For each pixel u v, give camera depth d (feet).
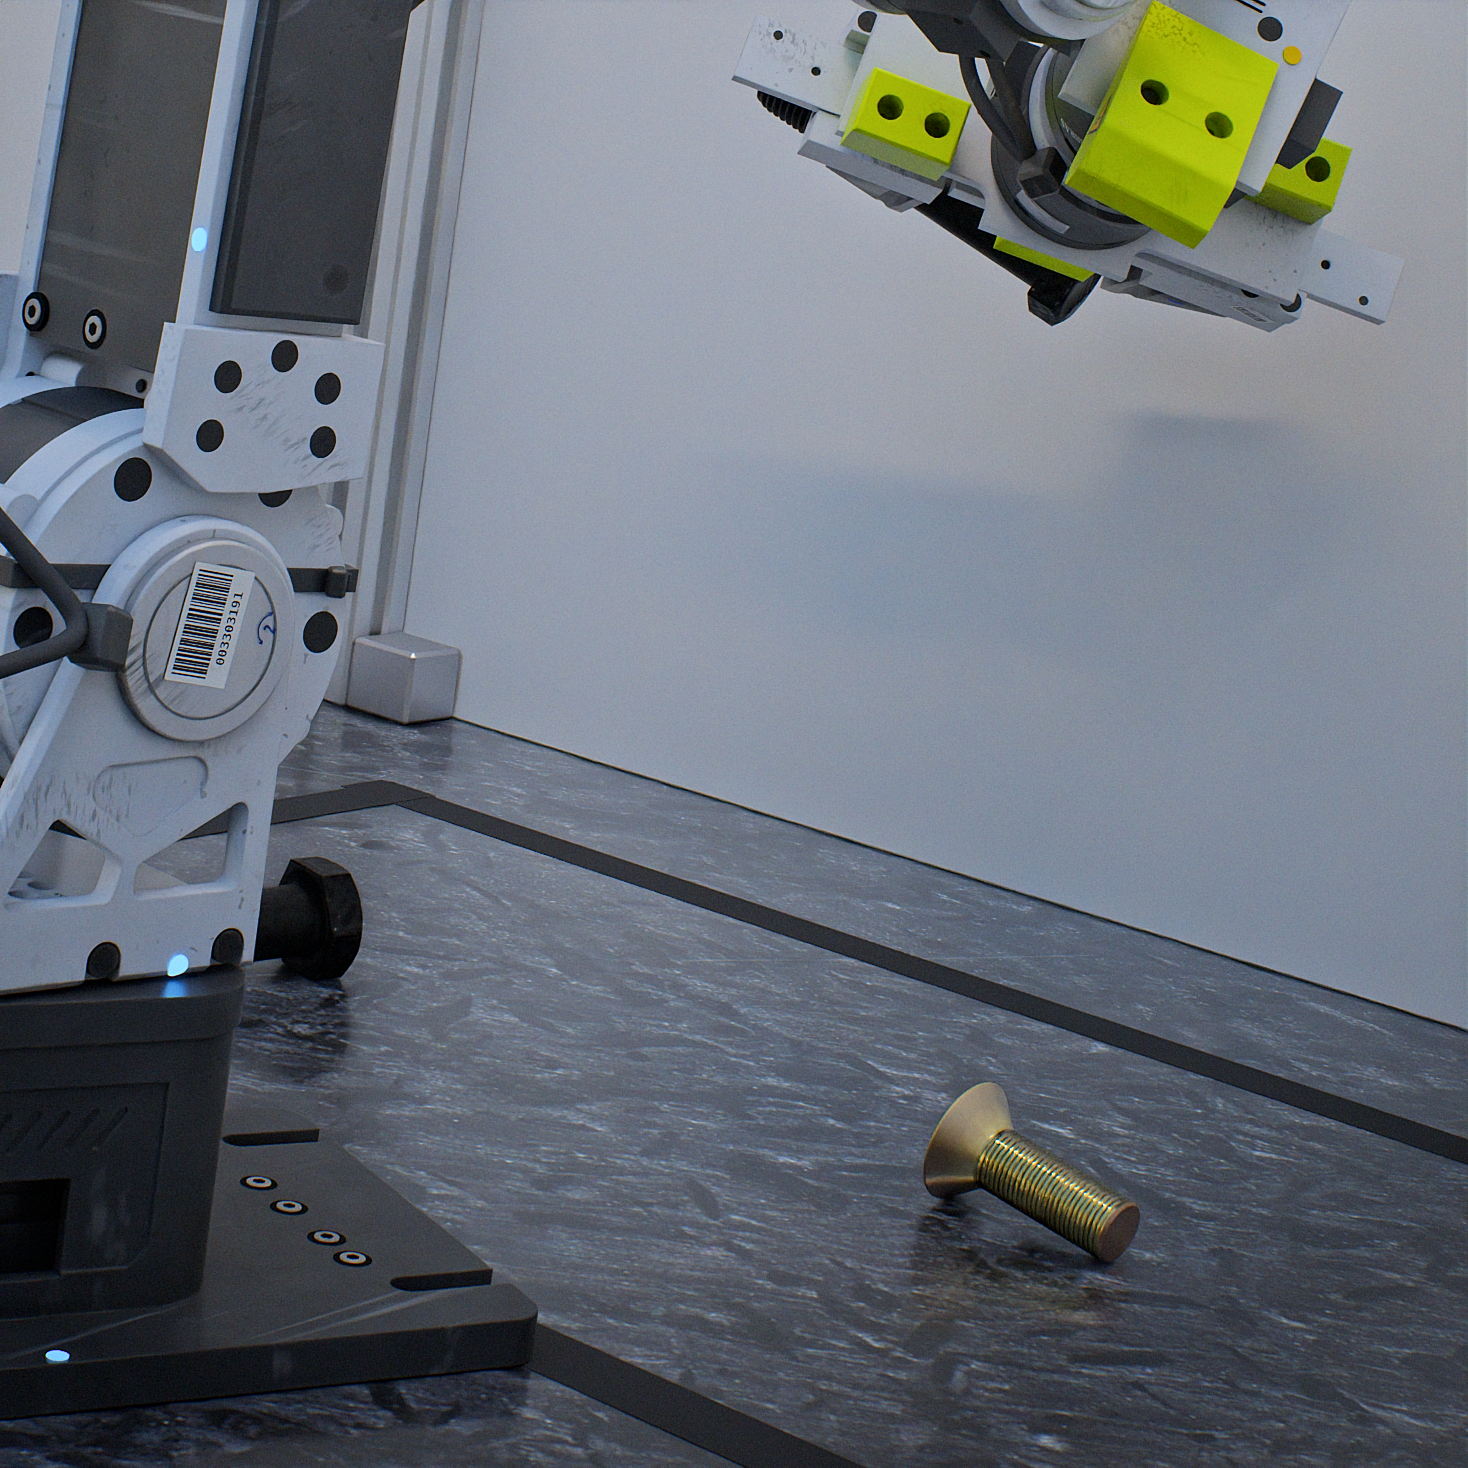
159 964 2.380
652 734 4.213
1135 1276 2.781
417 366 4.395
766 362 4.122
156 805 2.362
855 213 4.051
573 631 4.287
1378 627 3.655
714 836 3.984
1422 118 3.635
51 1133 2.335
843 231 4.061
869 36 3.465
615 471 4.253
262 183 2.348
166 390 2.323
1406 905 3.632
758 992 3.409
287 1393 2.360
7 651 2.290
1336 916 3.678
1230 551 3.758
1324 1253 2.888
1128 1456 2.435
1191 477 3.788
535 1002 3.285
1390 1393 2.609
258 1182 2.635
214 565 2.347
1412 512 3.635
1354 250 3.515
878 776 4.020
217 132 2.348
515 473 4.345
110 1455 2.234
